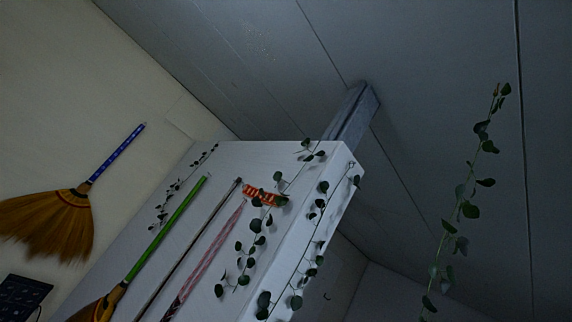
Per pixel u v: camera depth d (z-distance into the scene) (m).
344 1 0.543
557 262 0.939
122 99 1.389
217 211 0.757
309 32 0.668
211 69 1.172
